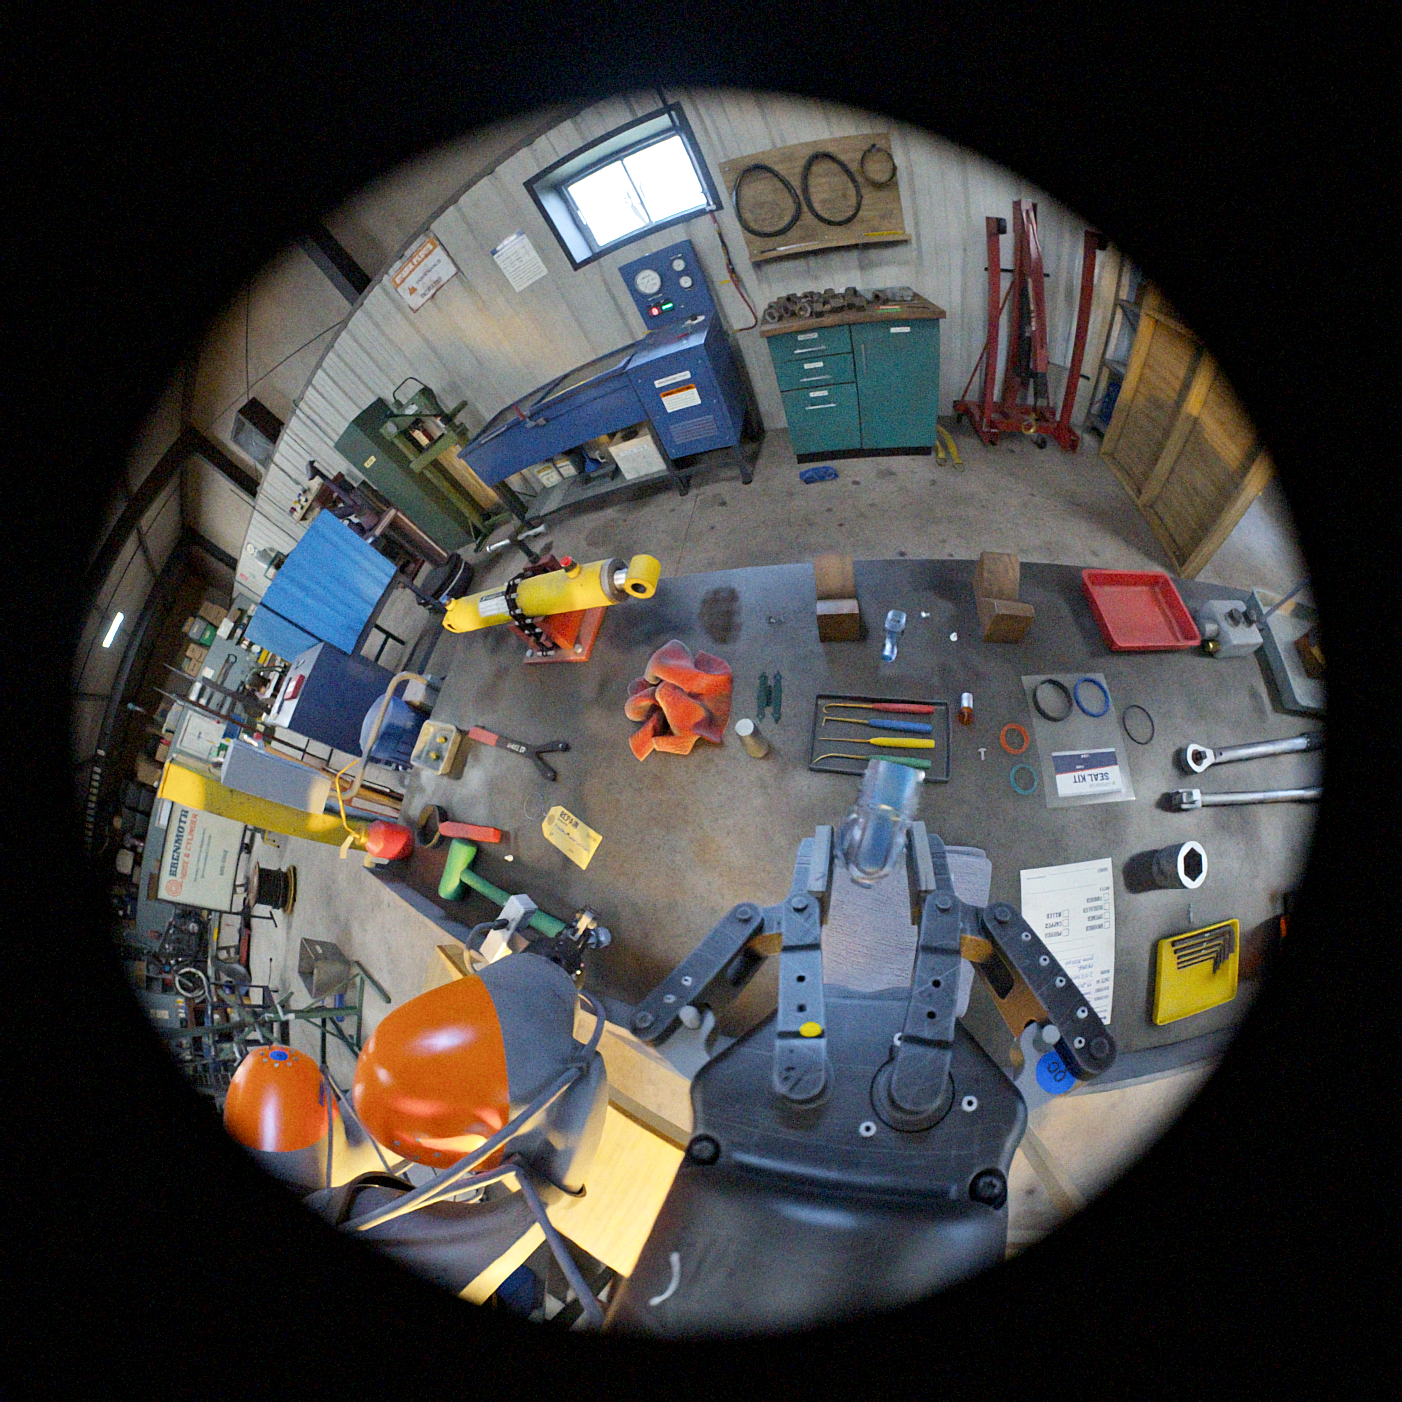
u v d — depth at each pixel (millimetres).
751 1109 59
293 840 2828
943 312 929
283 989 2034
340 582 1645
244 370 1333
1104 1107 412
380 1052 115
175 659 4841
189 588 4980
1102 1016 212
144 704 3936
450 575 2712
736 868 466
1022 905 318
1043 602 439
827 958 364
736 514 2029
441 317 1481
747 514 1997
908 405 1462
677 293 1388
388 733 957
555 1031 193
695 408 1671
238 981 2300
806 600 593
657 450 2045
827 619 499
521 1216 88
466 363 1877
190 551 4076
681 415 1722
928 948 81
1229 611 234
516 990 214
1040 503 1358
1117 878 273
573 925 400
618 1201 290
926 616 499
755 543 1876
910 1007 67
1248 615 208
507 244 1086
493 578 2807
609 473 2440
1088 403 1260
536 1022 188
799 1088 57
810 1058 63
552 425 1826
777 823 472
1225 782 223
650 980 438
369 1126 88
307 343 1343
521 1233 77
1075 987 53
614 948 473
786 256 1172
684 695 538
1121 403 929
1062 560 1218
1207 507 651
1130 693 338
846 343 1251
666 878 492
